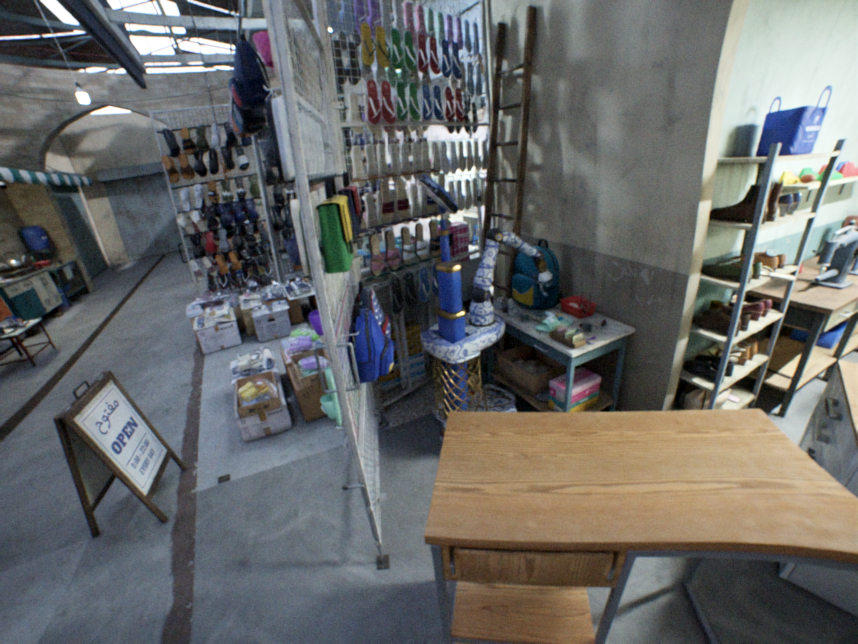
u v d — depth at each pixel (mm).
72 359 4398
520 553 848
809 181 2132
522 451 1094
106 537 1967
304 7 1283
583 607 1096
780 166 2232
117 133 9801
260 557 1847
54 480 2417
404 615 1548
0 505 2249
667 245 1953
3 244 6155
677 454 999
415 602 1602
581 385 2317
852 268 2533
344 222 1226
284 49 940
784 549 726
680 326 2007
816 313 2140
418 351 3285
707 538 756
